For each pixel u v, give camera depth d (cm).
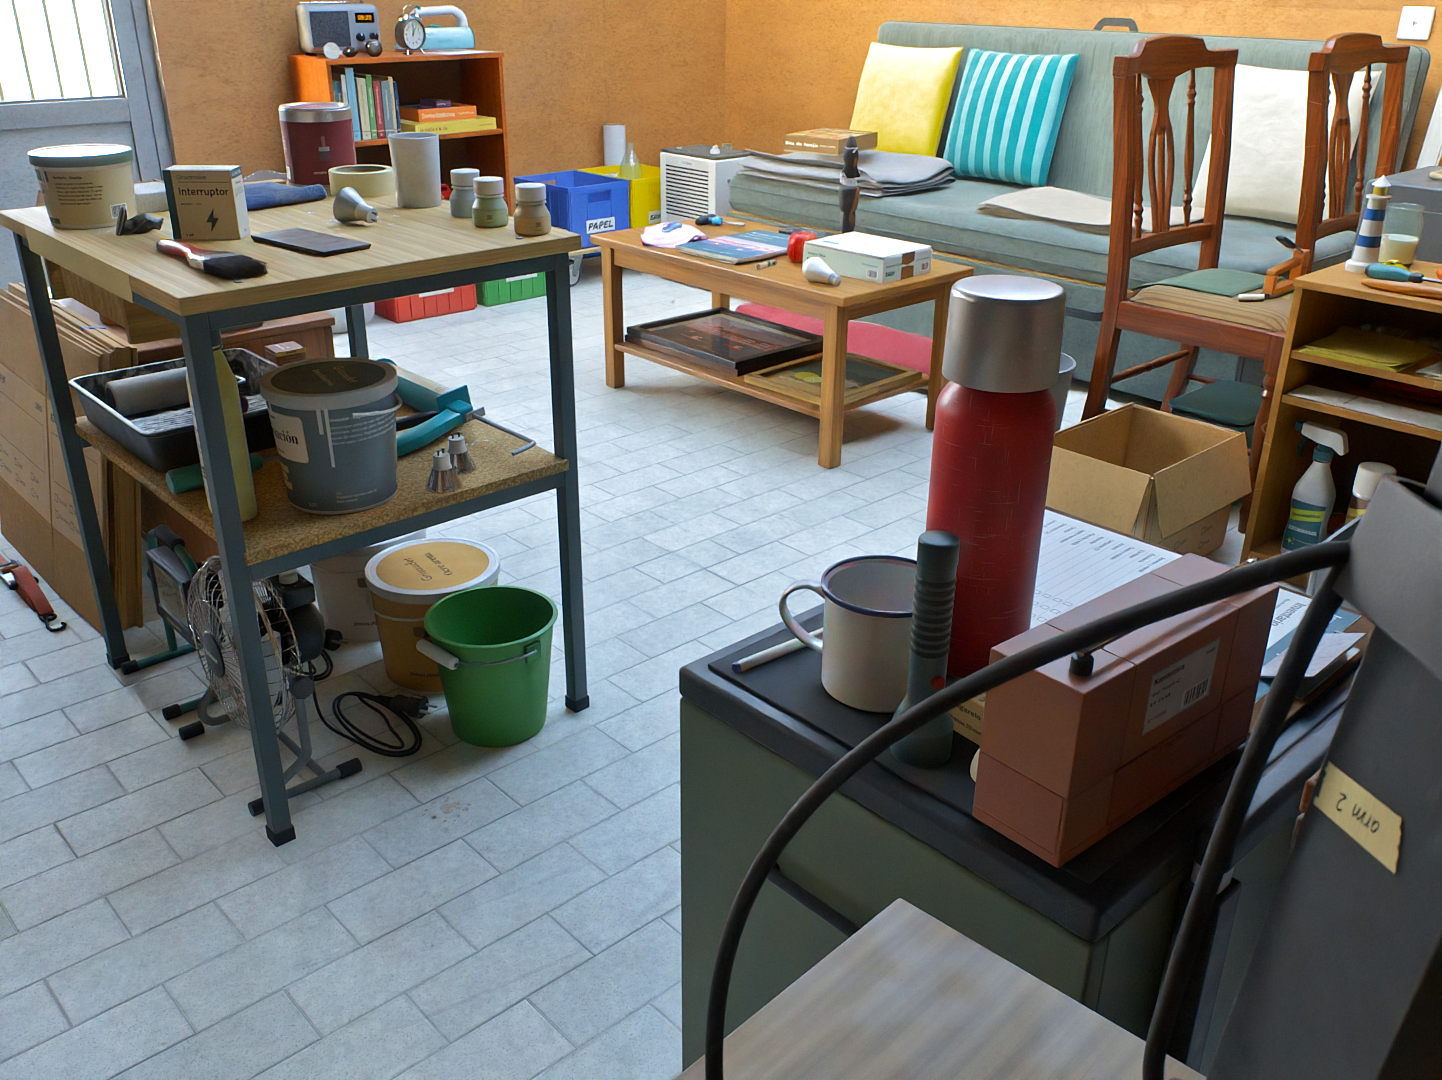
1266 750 22.7
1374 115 338.1
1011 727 69.4
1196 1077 53.1
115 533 213.8
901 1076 53.0
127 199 170.9
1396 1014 19.5
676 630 222.8
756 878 28.3
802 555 251.6
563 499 183.2
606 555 250.9
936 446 84.5
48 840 168.4
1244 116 349.0
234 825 171.6
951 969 58.7
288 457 159.0
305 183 199.3
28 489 238.0
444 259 154.9
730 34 534.3
